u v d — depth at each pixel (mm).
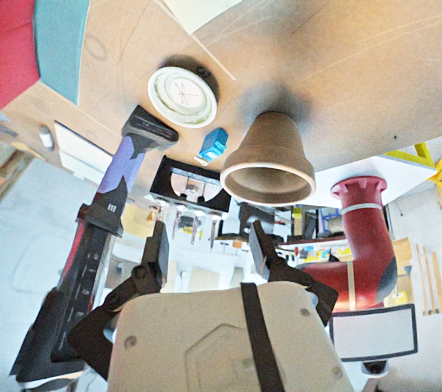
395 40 166
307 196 238
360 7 140
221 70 187
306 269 437
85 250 106
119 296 55
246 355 51
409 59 184
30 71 94
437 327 1692
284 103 236
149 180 410
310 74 202
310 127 275
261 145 182
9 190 594
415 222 2614
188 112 221
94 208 128
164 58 160
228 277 3052
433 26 148
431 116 258
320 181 612
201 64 177
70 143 238
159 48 149
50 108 162
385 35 163
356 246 517
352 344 377
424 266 2230
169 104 203
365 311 428
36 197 830
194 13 128
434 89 216
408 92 223
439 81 205
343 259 2815
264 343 56
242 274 3333
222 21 142
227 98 221
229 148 309
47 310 57
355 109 248
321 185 637
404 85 214
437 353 1487
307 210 2170
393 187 679
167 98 196
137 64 156
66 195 1122
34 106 148
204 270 2660
